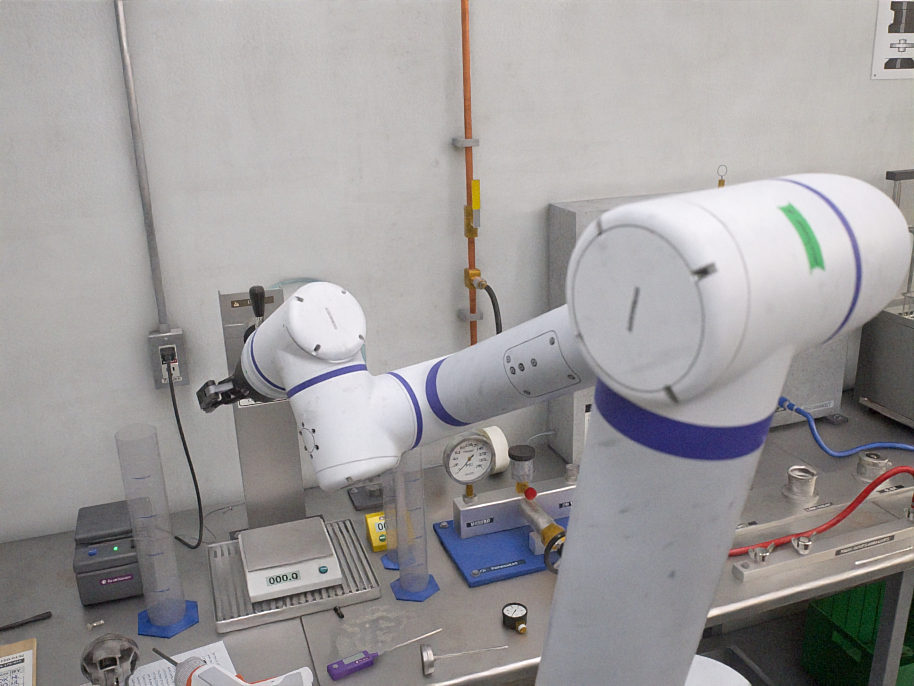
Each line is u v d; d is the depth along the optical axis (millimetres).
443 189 1859
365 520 1729
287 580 1531
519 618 1442
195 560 1687
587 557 591
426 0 1726
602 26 1868
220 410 1841
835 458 2021
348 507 1875
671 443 516
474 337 1937
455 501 1717
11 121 1542
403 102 1773
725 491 536
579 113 1912
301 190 1758
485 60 1804
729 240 455
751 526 1721
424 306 1927
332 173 1769
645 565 562
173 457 1837
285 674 1308
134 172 1640
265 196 1737
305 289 966
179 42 1597
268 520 1739
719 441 512
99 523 1603
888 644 1795
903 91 2196
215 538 1758
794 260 479
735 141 2070
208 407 1157
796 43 2045
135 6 1554
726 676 925
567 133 1917
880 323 2159
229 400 1152
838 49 2090
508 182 1905
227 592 1575
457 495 1912
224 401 1155
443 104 1803
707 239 447
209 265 1741
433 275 1912
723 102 2026
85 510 1653
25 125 1552
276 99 1687
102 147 1607
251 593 1502
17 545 1755
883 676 1821
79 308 1681
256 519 1730
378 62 1732
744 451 524
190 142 1658
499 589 1565
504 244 1947
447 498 1900
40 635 1467
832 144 2170
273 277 1793
